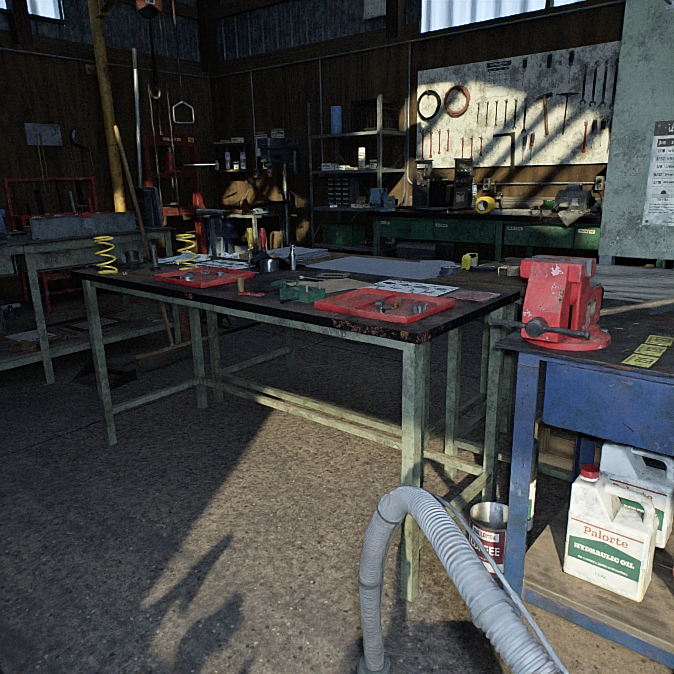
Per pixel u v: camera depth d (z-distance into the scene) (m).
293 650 1.572
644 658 1.529
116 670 1.526
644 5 1.552
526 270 1.230
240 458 2.628
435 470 2.485
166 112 6.747
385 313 1.584
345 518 2.157
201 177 7.263
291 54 6.448
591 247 4.108
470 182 5.030
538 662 0.430
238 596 1.775
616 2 4.253
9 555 1.999
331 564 1.908
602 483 1.451
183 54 7.017
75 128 5.935
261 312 1.823
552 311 1.183
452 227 4.756
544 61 4.646
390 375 3.645
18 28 5.449
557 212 4.525
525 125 4.849
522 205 5.012
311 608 1.720
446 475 2.426
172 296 2.113
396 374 3.661
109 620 1.695
